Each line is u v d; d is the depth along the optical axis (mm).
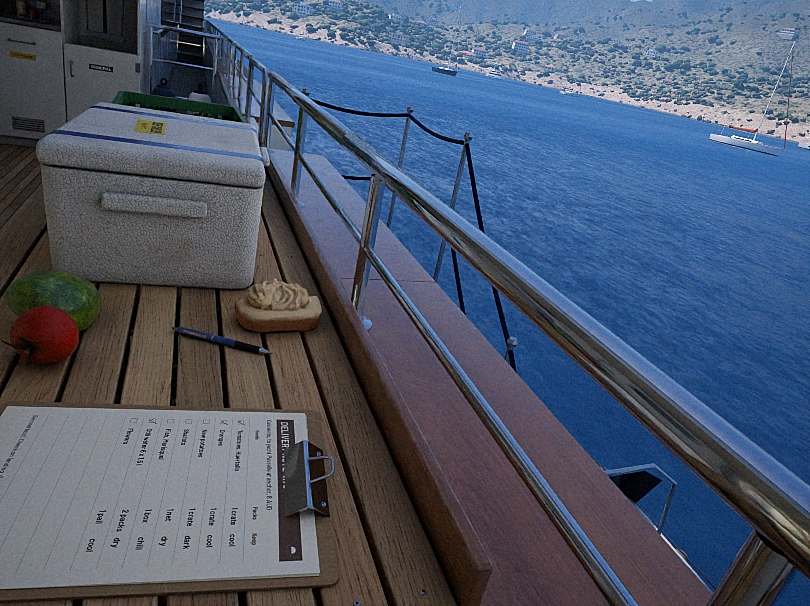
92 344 680
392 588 450
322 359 749
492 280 558
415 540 499
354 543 483
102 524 448
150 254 825
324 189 1314
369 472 568
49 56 4205
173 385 1299
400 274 1354
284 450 567
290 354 745
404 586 454
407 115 3442
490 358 1047
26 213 1016
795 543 274
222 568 433
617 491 763
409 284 1307
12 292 646
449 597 452
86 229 784
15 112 4294
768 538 290
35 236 933
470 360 1025
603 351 411
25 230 947
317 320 814
